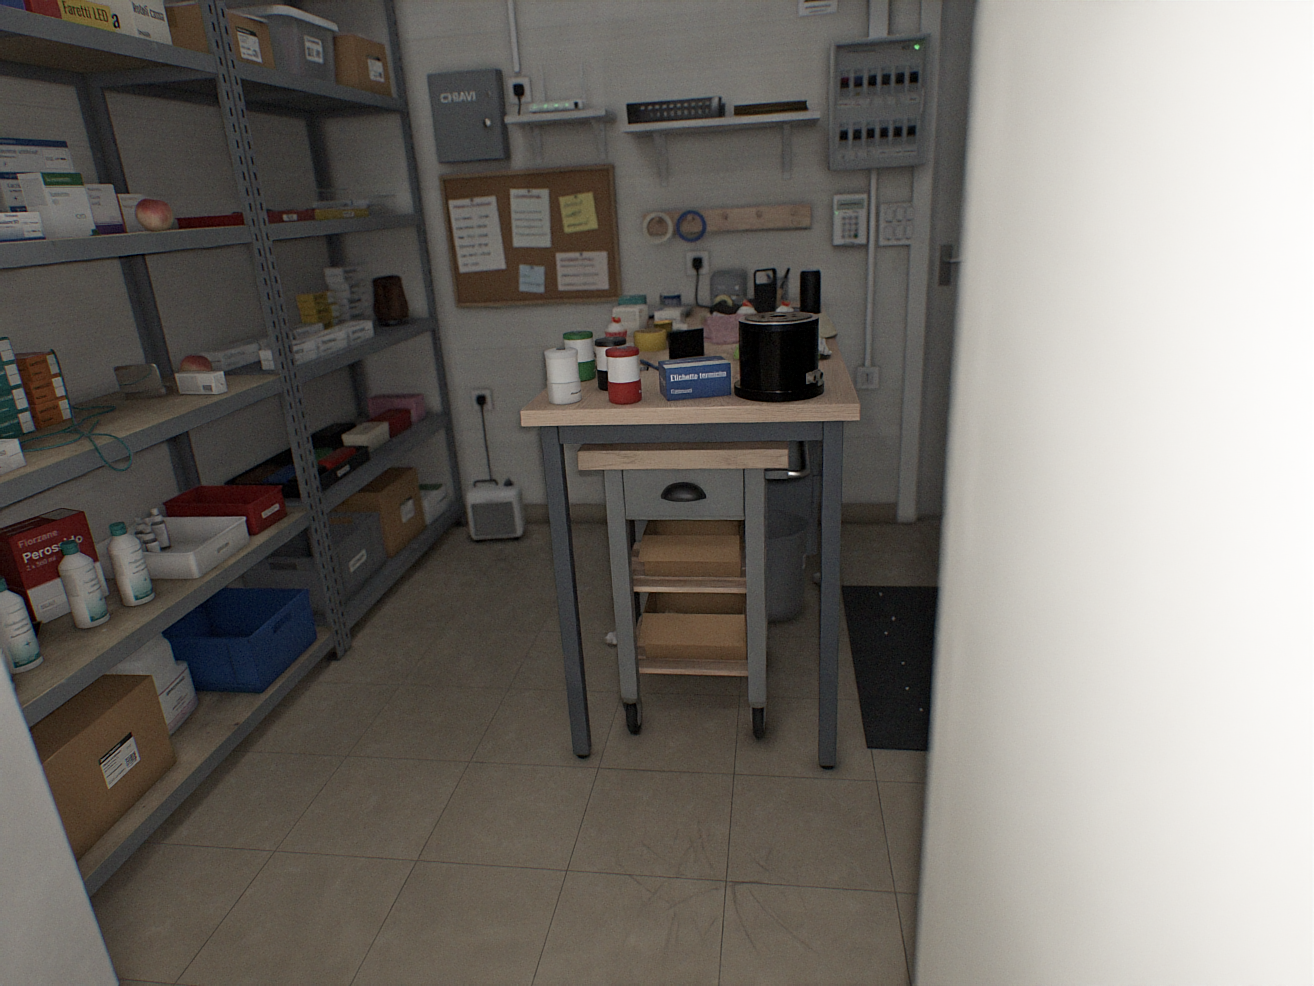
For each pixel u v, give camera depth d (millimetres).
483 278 3310
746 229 3097
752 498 1880
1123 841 300
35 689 1579
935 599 2756
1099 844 323
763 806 1885
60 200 1760
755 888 1666
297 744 2206
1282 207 204
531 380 3434
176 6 2136
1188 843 252
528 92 3054
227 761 2154
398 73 3086
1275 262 207
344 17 3068
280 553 2888
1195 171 246
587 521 3601
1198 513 245
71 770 1691
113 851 1728
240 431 2768
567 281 3265
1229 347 228
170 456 2448
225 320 2696
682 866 1731
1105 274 314
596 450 1876
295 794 2016
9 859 1269
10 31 1503
